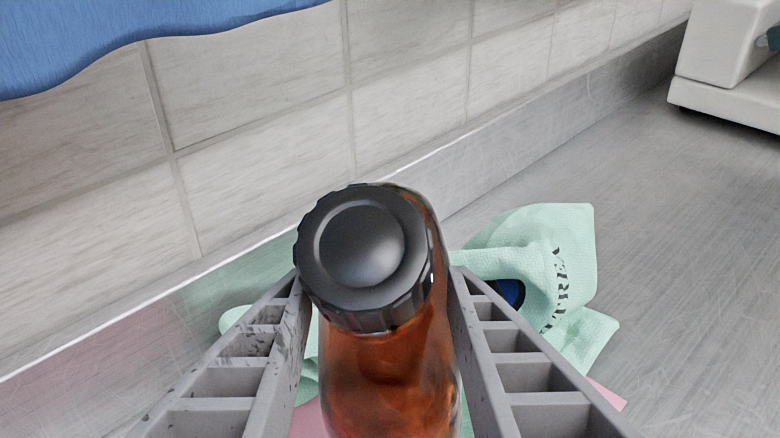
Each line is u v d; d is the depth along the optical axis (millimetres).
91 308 365
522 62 613
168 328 389
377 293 118
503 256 408
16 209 308
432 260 129
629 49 750
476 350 107
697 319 464
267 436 88
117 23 224
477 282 137
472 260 417
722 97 730
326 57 419
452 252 427
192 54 344
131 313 363
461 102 563
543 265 405
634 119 774
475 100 579
